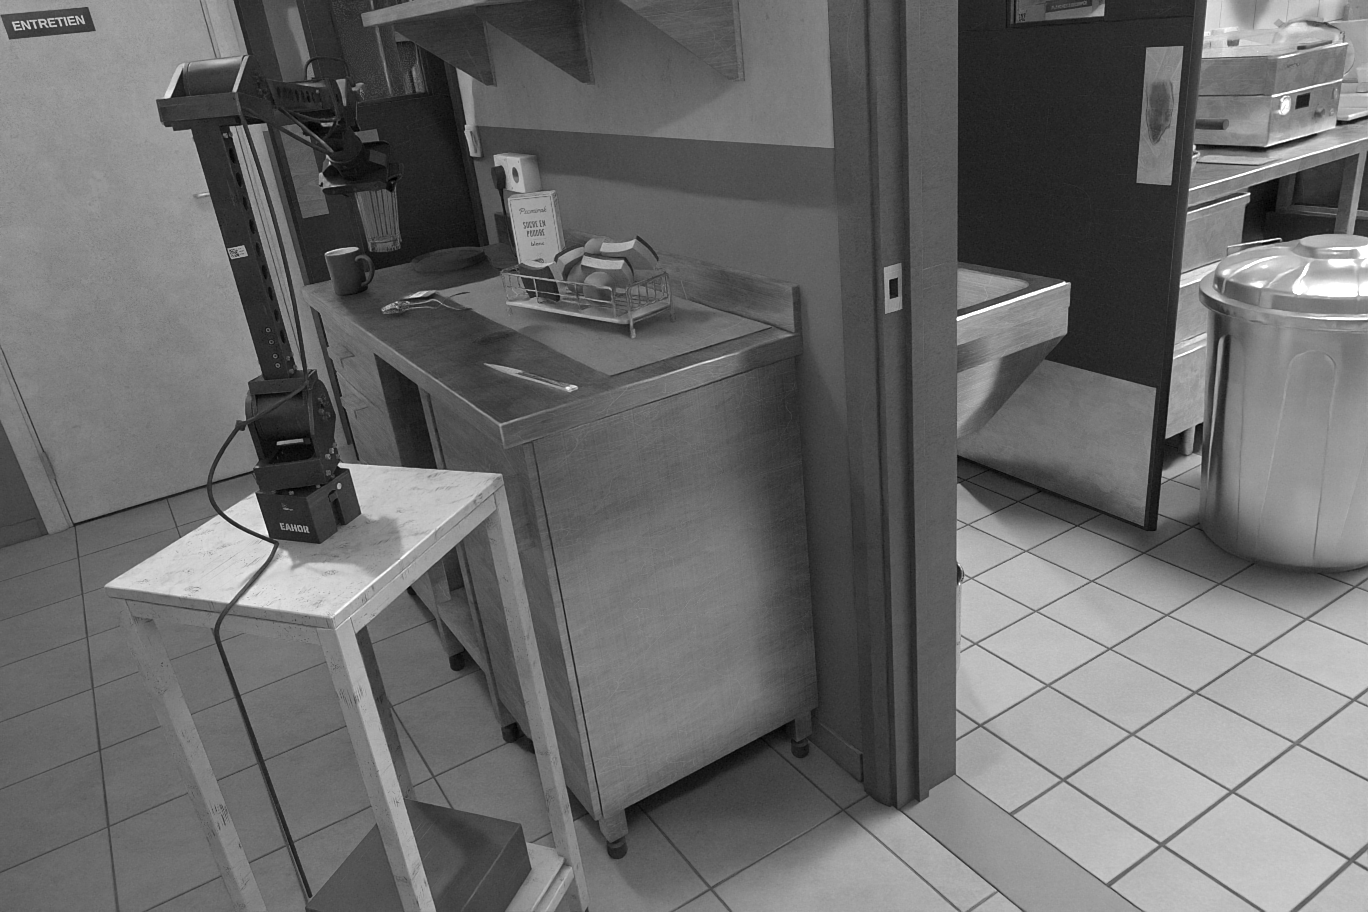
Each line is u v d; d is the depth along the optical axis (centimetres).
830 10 135.4
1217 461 247.8
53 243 324.4
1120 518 271.8
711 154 173.3
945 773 191.8
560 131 220.7
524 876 161.7
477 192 274.3
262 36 316.6
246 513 136.2
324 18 249.8
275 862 192.5
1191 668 214.7
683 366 156.3
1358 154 299.7
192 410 361.7
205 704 243.5
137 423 353.4
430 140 272.3
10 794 220.3
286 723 232.8
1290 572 243.3
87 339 337.6
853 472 163.4
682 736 179.4
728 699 182.8
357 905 148.2
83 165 322.5
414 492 136.4
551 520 151.1
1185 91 220.6
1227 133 293.1
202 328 355.4
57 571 320.5
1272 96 279.6
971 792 188.9
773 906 170.1
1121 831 176.5
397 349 183.7
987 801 186.4
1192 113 222.1
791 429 171.4
